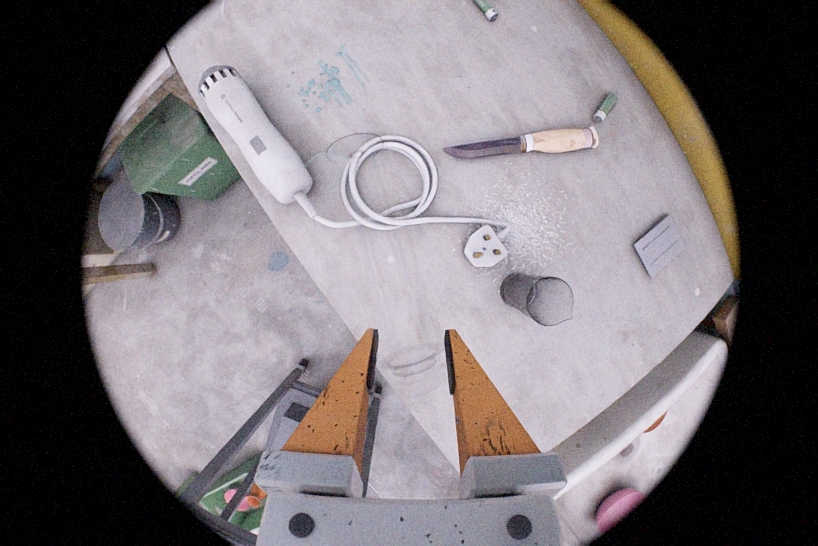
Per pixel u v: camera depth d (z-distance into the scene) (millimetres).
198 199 1209
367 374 128
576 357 399
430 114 377
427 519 64
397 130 377
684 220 394
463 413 108
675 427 620
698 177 386
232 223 1219
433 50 373
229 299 1234
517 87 378
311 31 367
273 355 1251
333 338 1254
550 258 390
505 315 393
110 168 1136
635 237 393
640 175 389
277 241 1228
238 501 806
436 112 377
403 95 375
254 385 1256
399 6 368
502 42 375
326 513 65
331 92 372
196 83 366
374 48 371
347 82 372
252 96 331
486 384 120
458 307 391
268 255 1229
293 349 1252
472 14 371
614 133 385
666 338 402
